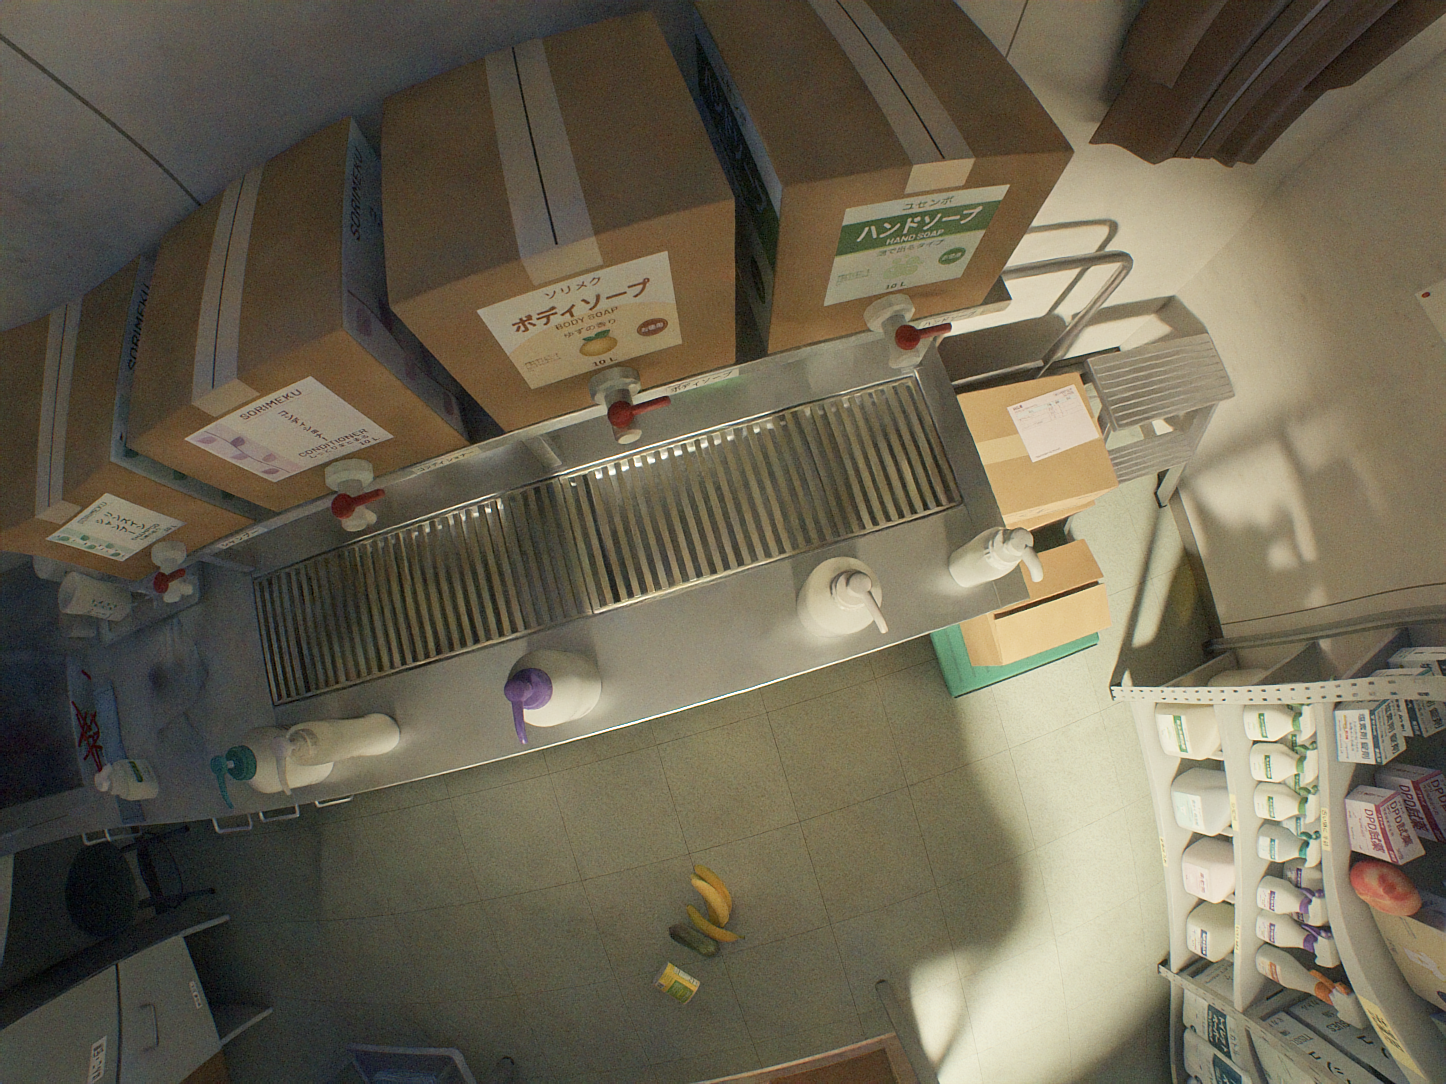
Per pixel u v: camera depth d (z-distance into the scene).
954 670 1.605
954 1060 1.531
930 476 0.962
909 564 0.930
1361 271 0.807
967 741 1.702
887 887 1.638
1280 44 0.495
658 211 0.402
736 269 0.669
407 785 1.699
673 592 0.930
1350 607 1.085
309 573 0.999
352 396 0.478
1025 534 0.757
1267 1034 0.980
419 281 0.397
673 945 1.619
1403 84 0.693
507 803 1.690
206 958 1.565
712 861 1.659
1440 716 0.723
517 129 0.419
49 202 0.369
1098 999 1.544
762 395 0.977
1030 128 0.416
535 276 0.420
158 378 0.394
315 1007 1.557
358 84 0.439
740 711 1.727
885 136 0.413
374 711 0.903
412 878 1.652
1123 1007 1.530
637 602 0.984
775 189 0.424
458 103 0.428
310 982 1.576
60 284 0.432
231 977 1.557
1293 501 1.260
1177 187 0.947
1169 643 1.734
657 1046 1.563
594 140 0.415
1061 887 1.621
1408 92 0.691
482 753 0.892
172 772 0.873
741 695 1.734
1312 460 1.152
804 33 0.435
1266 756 1.124
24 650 1.001
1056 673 1.728
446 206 0.408
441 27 0.418
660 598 0.927
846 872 1.648
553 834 1.675
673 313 0.524
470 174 0.413
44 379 0.404
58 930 1.225
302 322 0.395
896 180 0.422
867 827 1.668
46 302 0.442
